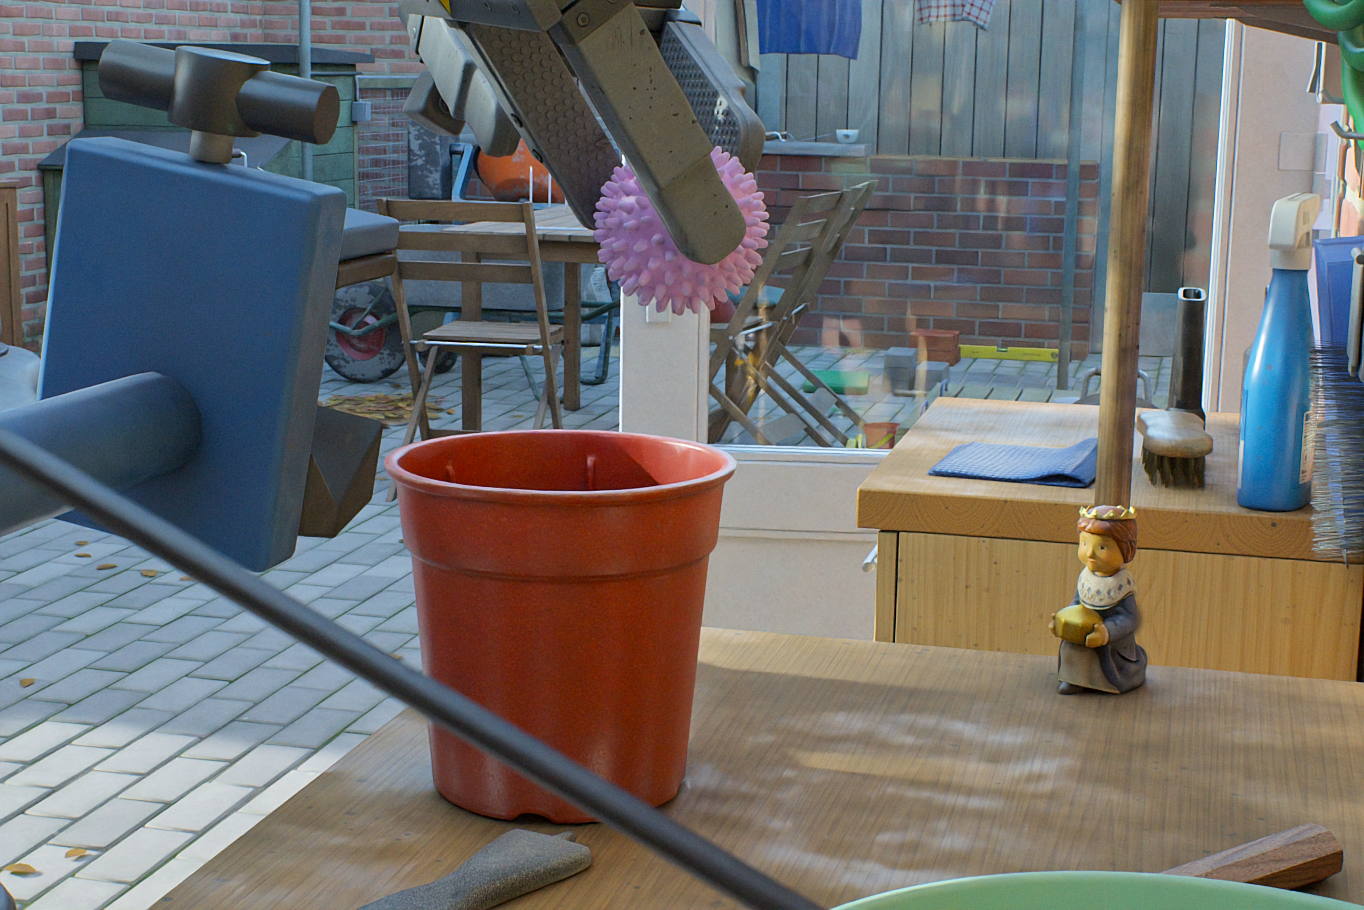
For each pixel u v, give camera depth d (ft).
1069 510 5.962
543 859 2.872
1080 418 7.386
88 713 13.008
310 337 2.178
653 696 3.092
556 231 20.826
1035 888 1.977
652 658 3.071
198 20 30.672
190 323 2.174
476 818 3.118
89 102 27.629
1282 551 5.831
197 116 2.128
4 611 15.350
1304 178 8.771
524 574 2.970
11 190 23.901
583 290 25.963
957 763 3.401
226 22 31.503
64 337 2.214
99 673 13.868
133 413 2.071
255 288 2.148
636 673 3.059
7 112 25.987
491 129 2.556
